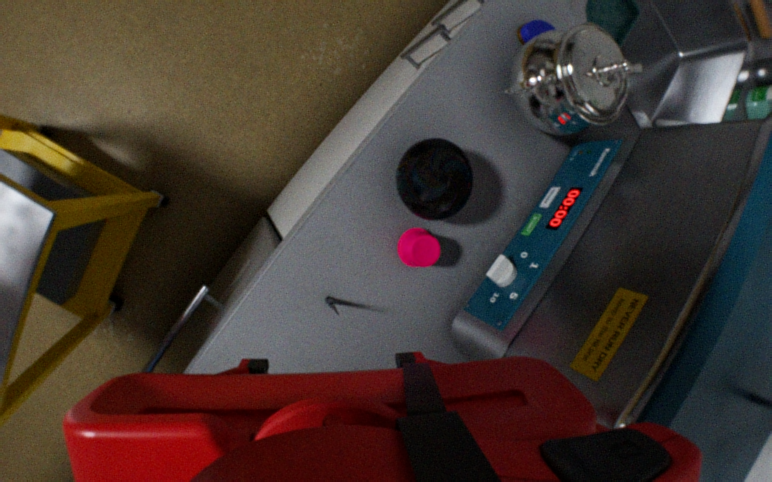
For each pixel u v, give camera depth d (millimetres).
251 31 1174
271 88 1219
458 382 160
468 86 443
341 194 411
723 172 274
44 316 1050
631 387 238
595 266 335
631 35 756
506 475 67
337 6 1251
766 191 234
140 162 1114
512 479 66
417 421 77
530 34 440
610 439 82
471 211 462
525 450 80
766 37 641
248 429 126
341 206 412
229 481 62
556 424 120
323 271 414
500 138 464
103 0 1003
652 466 68
